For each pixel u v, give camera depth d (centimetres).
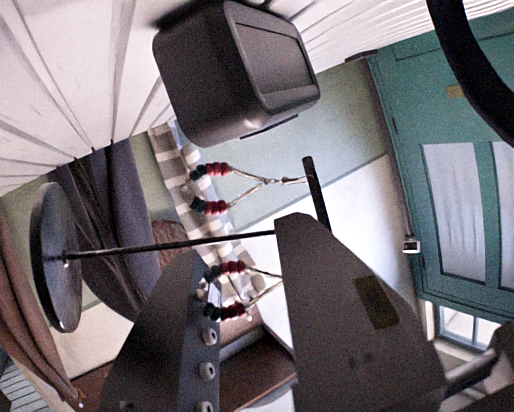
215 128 15.7
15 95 14.6
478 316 146.1
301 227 11.9
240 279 121.8
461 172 133.7
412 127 147.2
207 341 11.2
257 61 15.9
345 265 9.7
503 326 5.6
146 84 28.1
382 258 172.5
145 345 10.4
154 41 15.2
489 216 124.9
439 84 122.7
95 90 22.5
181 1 13.3
